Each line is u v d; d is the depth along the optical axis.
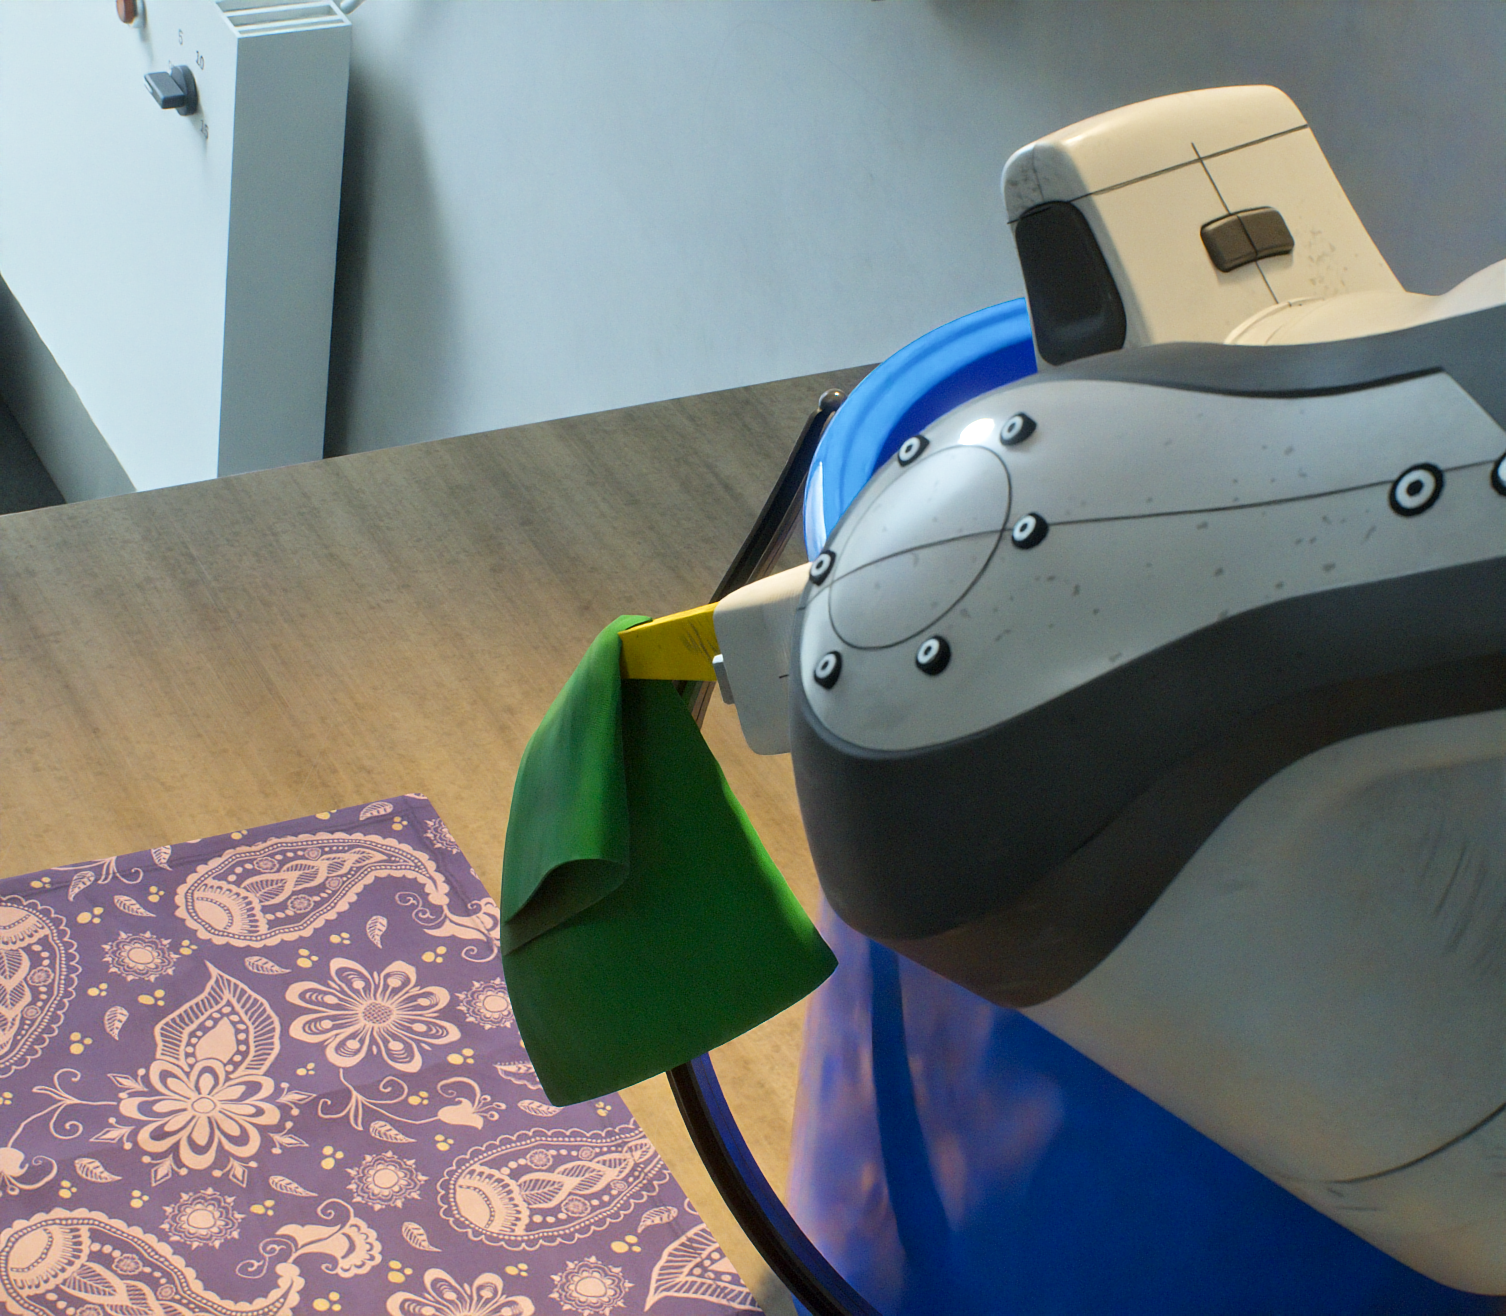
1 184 2.483
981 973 0.514
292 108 2.052
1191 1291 0.915
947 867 0.498
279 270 2.116
